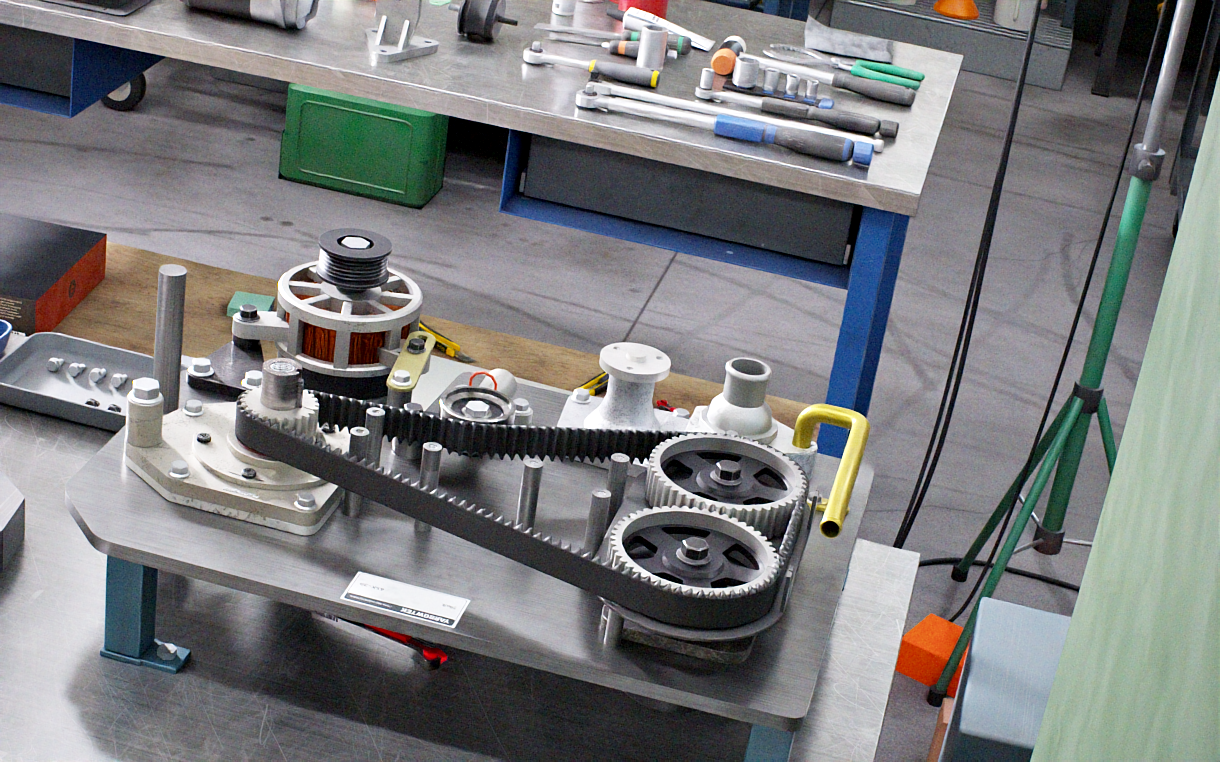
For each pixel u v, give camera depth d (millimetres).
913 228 5086
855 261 2877
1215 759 685
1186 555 880
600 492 1563
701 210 2984
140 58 3298
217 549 1548
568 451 1673
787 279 4690
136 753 1487
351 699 1585
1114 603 1124
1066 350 3238
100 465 1632
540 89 2948
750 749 1483
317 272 1810
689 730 1610
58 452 1850
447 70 2968
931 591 3561
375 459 1637
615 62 3107
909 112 3092
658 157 2853
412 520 1625
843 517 1588
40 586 1658
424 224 4684
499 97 2894
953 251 4988
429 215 4734
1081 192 5504
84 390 1951
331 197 4751
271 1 3005
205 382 1763
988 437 4120
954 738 1726
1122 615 1071
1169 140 6031
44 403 1893
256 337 1819
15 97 3140
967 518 3810
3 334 1982
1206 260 1061
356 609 1507
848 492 1619
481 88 2918
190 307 3680
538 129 2878
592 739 1582
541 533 1508
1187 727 763
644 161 2975
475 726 1576
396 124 4677
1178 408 1037
